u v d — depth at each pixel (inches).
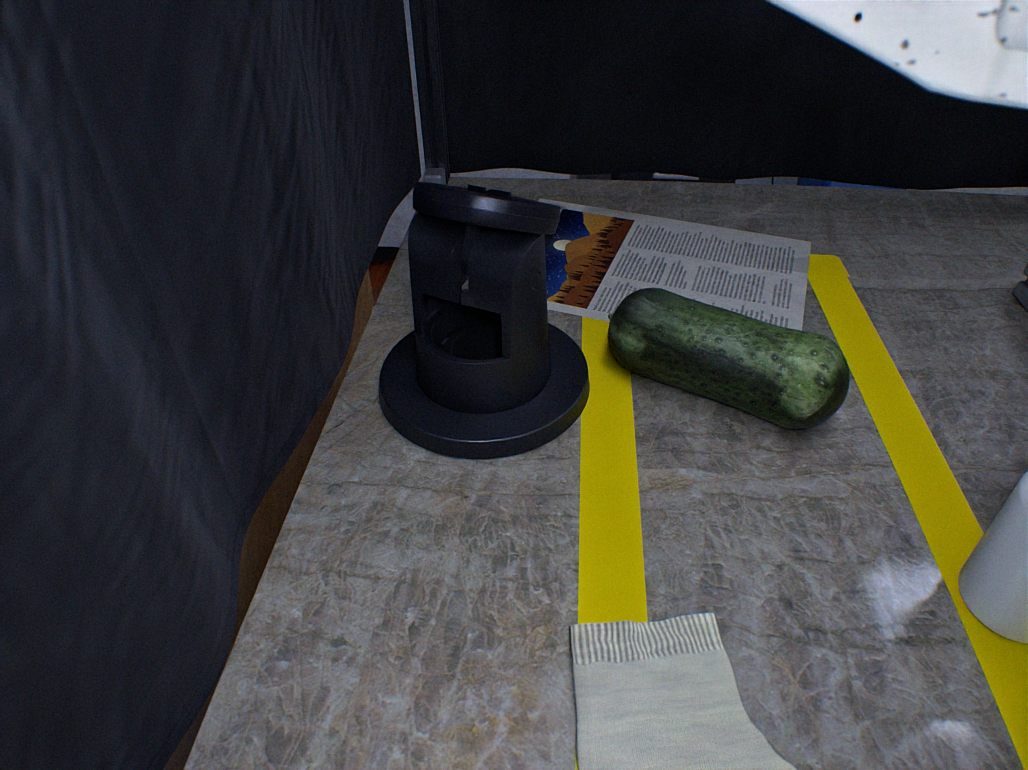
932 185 25.28
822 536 13.39
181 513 10.38
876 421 15.84
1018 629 11.27
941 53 4.76
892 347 17.99
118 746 9.15
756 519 13.75
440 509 14.07
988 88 4.66
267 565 13.06
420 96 23.89
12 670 7.30
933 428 15.64
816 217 23.68
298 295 14.82
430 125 24.71
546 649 11.69
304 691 11.15
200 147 10.86
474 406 15.44
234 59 11.49
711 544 13.30
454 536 13.54
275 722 10.76
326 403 29.61
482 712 10.87
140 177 9.67
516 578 12.79
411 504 14.18
